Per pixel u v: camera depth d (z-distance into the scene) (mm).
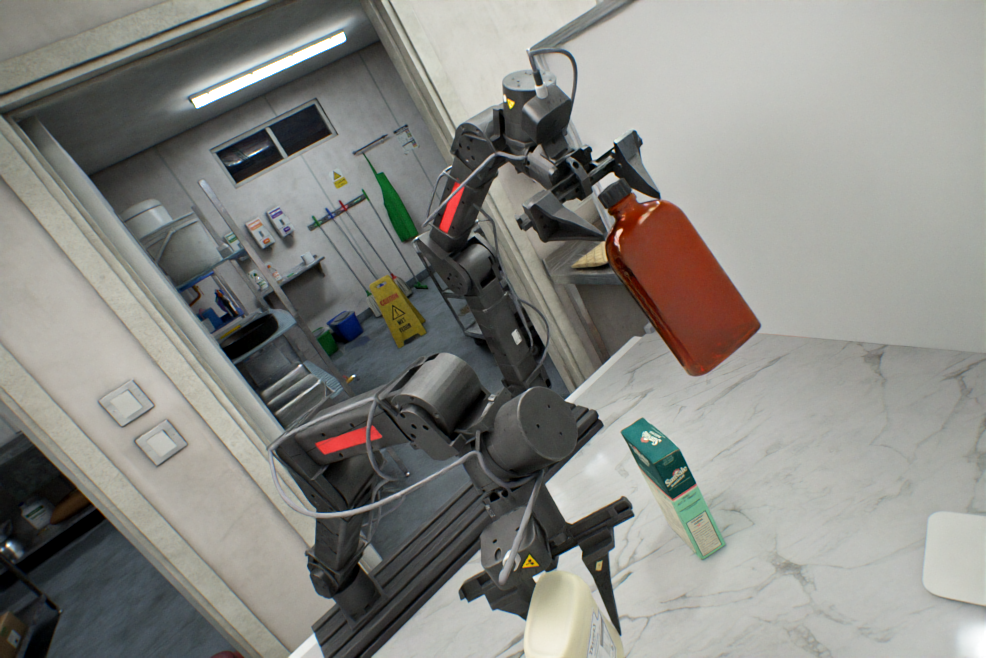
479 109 1778
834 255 871
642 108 982
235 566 1504
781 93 787
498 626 790
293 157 6070
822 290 924
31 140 1329
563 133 654
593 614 424
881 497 679
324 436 591
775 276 978
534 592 422
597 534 470
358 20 5068
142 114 4264
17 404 1250
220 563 1484
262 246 5825
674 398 1039
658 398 1063
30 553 4580
